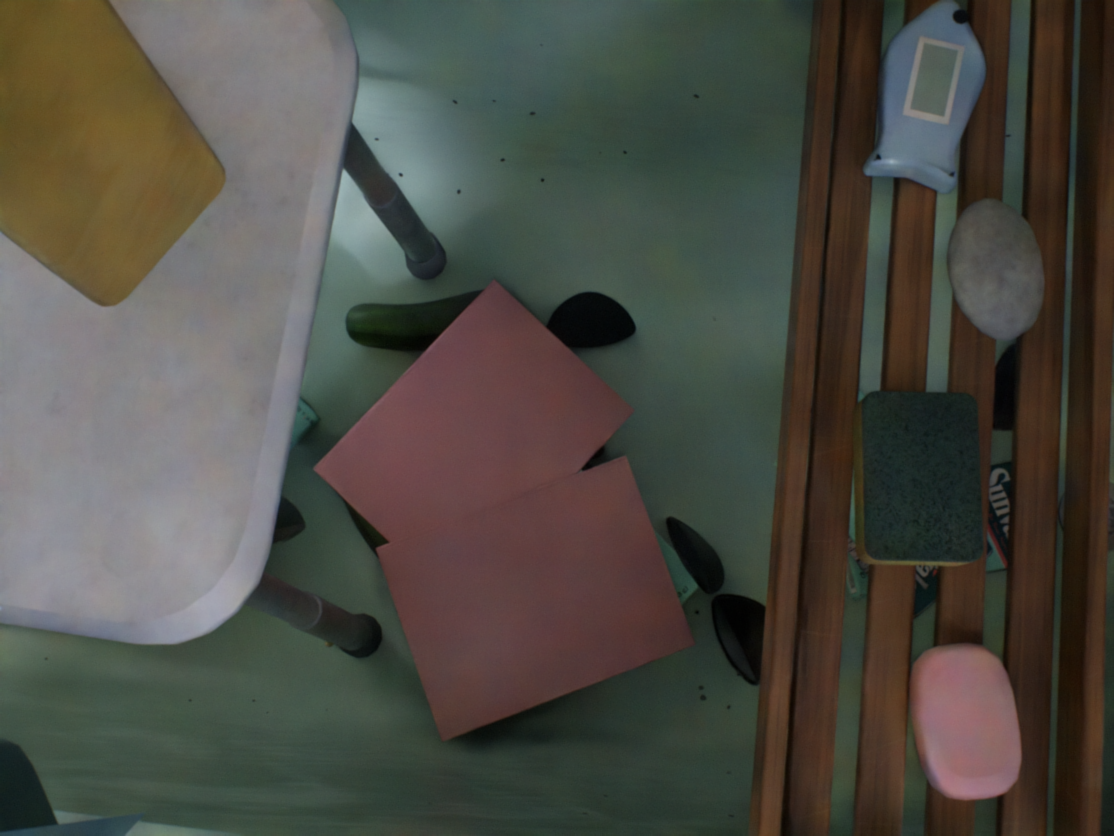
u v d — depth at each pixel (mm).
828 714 719
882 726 718
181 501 697
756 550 1144
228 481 699
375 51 1050
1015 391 761
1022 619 728
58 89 549
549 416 1113
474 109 1117
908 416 720
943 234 1184
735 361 1179
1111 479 1152
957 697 695
